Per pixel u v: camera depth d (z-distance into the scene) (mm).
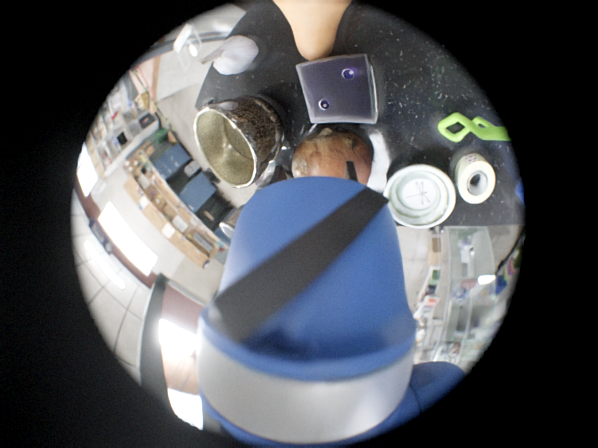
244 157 217
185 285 2885
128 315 856
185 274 2928
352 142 127
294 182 51
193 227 3159
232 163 212
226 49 67
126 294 1161
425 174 117
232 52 72
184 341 2501
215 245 3567
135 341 600
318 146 137
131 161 1750
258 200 53
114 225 1543
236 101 109
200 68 450
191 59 312
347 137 126
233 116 102
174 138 2175
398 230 1451
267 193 52
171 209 2729
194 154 2468
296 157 159
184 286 2861
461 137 59
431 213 142
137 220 2051
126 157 1613
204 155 179
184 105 1394
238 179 201
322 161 136
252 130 115
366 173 140
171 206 2726
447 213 116
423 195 137
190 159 2634
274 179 75
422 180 126
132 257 1913
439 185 113
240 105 108
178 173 2657
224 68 90
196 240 3203
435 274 862
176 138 2243
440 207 127
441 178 102
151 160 2207
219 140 188
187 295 2848
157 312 1421
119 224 1668
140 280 1964
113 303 675
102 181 1110
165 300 2392
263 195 53
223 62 81
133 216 1962
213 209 3574
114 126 979
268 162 163
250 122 112
